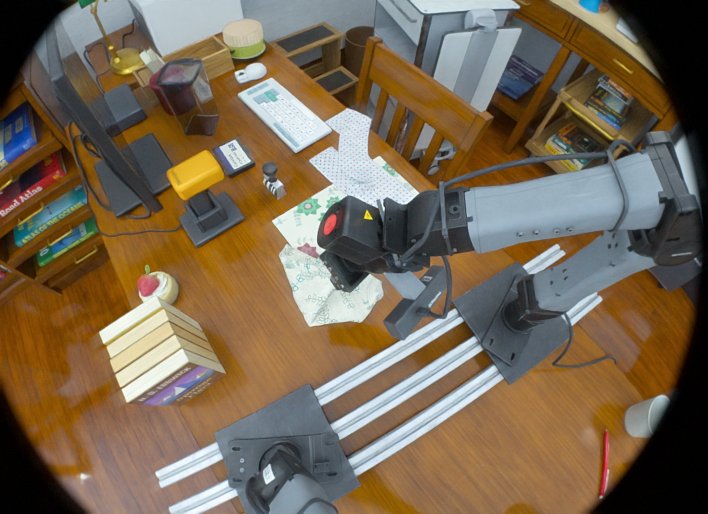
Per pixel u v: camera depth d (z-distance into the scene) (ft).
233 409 1.863
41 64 3.446
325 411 1.867
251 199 2.565
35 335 4.415
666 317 4.591
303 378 1.952
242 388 1.920
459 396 1.814
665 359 4.265
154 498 3.522
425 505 1.631
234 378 1.946
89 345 4.390
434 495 1.655
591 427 1.788
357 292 2.165
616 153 4.456
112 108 2.897
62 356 4.294
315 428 1.719
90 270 4.920
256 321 2.113
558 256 2.235
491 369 1.881
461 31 3.309
